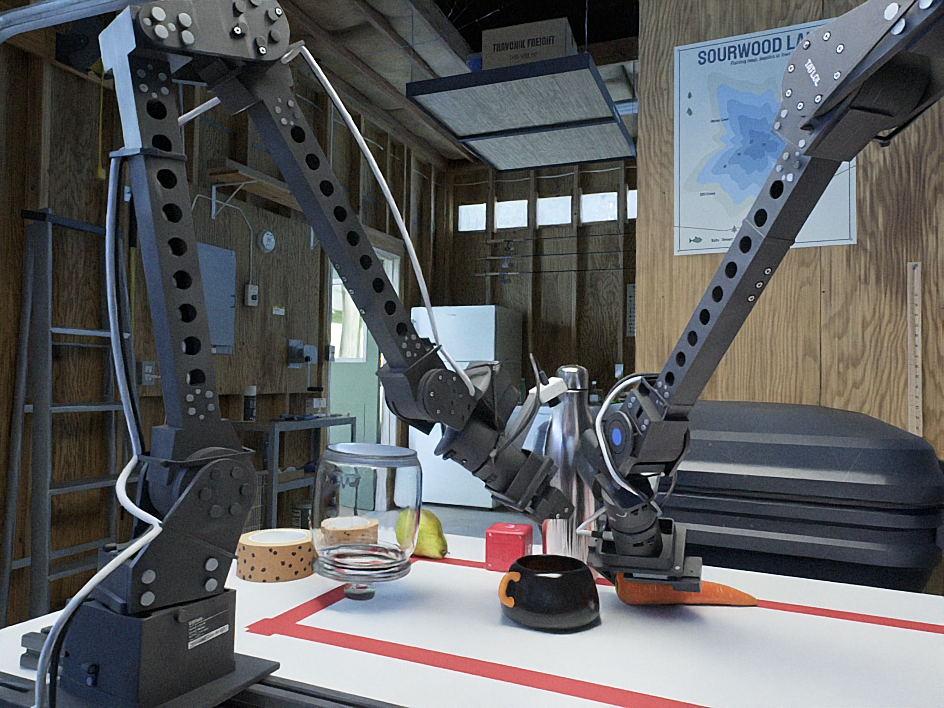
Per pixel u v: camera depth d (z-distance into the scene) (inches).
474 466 31.44
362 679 25.32
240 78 23.63
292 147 25.02
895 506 40.11
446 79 128.53
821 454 41.52
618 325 232.21
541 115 141.67
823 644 29.71
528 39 124.90
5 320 110.51
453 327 221.46
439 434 221.78
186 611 20.77
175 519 20.91
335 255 27.14
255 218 158.82
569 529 36.77
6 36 95.23
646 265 78.28
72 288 121.05
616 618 32.25
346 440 228.53
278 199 157.13
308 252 177.61
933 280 67.87
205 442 22.55
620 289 232.45
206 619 21.61
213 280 139.71
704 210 76.09
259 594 34.95
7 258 110.82
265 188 148.20
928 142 68.54
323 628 30.35
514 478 31.54
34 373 104.93
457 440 30.98
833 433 42.19
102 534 125.52
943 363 67.28
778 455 42.47
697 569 32.05
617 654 28.03
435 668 26.36
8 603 110.61
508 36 126.07
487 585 36.99
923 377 67.84
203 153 149.46
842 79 19.27
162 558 20.63
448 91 130.69
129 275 125.52
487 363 31.81
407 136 230.41
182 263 22.11
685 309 76.47
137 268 128.69
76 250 121.77
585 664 26.98
